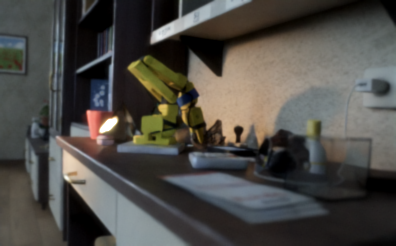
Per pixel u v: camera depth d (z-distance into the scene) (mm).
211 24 1046
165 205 375
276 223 320
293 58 960
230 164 635
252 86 1123
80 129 1863
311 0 786
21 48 5231
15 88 5243
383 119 723
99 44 2117
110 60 1543
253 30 1095
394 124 701
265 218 332
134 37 1399
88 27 2154
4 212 2785
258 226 310
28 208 2939
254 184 474
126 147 829
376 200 425
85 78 2169
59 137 1195
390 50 708
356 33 781
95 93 1784
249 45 1138
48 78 5456
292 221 328
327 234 293
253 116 1118
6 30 5122
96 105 1789
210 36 1208
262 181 529
